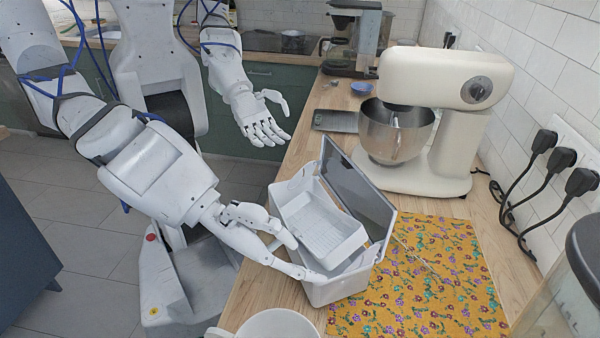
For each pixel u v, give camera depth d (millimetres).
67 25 2390
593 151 528
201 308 1176
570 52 625
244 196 2158
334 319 541
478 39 1114
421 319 544
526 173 728
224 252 1395
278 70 1929
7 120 2587
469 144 783
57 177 2264
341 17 1441
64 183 2211
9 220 1237
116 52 730
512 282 615
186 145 371
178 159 362
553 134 621
